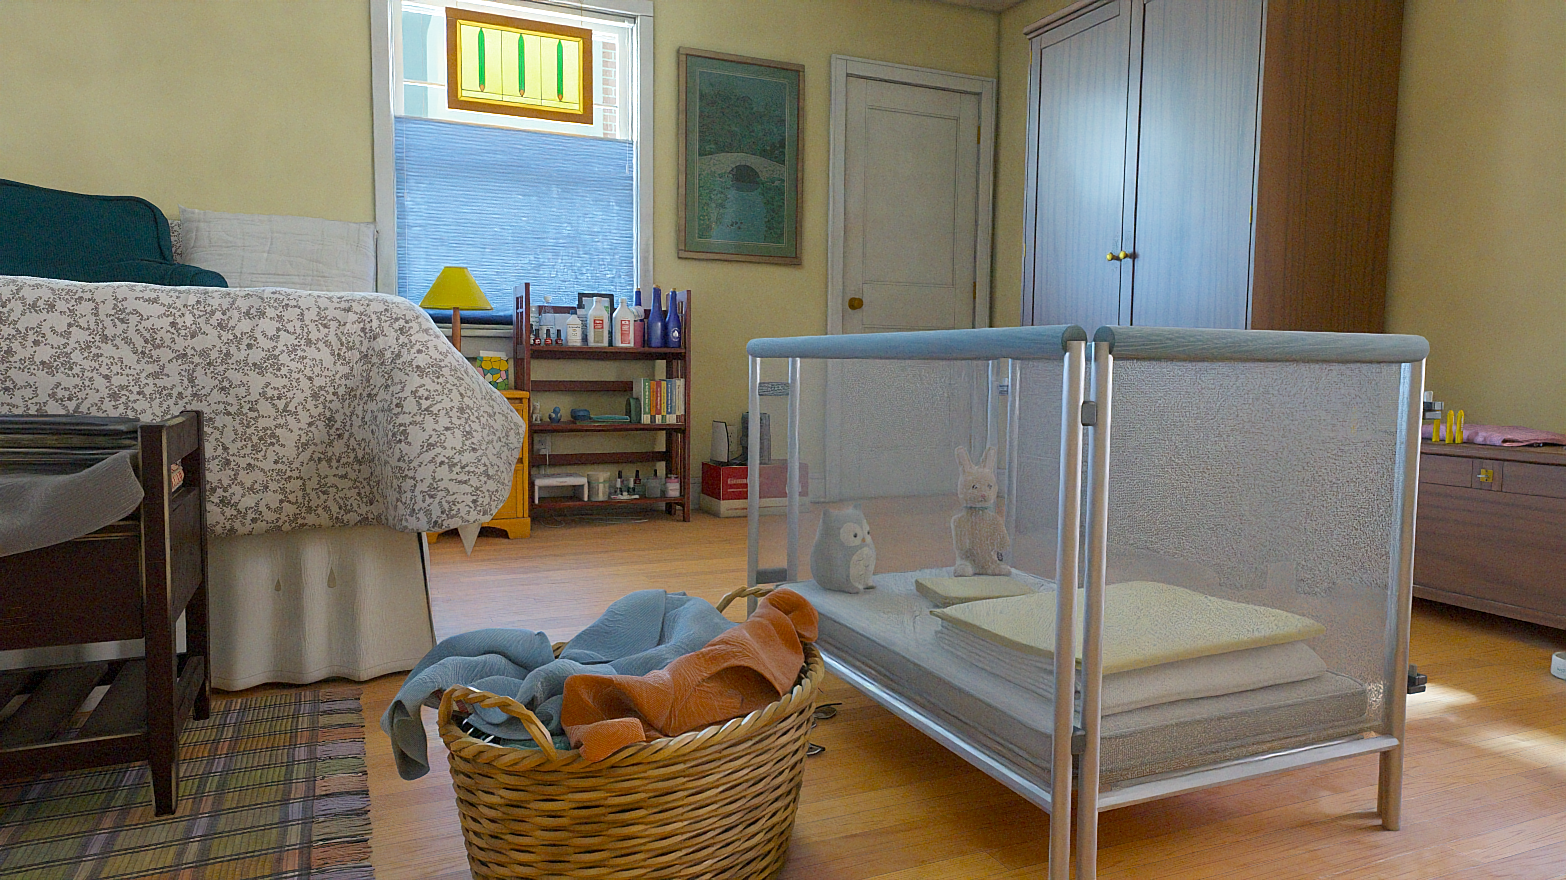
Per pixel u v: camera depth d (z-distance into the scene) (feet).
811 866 4.373
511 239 13.661
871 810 4.924
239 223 11.512
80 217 10.265
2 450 4.620
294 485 6.410
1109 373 3.893
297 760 5.403
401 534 6.843
